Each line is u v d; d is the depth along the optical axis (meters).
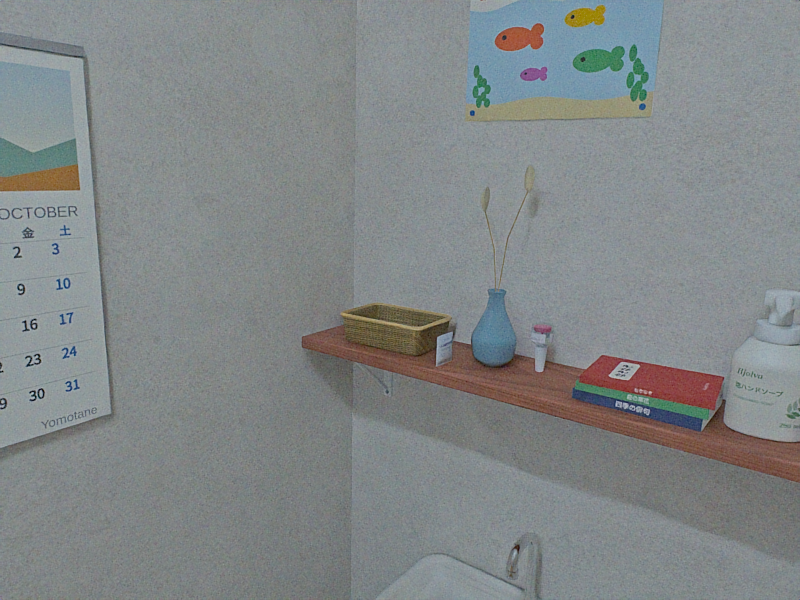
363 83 1.019
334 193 1.025
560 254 0.858
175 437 0.839
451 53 0.912
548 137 0.842
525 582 0.979
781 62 0.671
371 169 1.037
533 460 0.936
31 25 0.624
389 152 1.009
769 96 0.682
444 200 0.959
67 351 0.692
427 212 0.982
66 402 0.699
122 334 0.754
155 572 0.845
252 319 0.920
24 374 0.658
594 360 0.852
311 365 1.042
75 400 0.707
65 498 0.726
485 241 0.927
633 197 0.787
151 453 0.812
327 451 1.111
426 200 0.980
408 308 0.997
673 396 0.674
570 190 0.835
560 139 0.833
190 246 0.814
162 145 0.760
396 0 0.955
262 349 0.946
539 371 0.839
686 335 0.774
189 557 0.890
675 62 0.733
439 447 1.042
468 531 1.033
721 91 0.709
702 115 0.725
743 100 0.698
